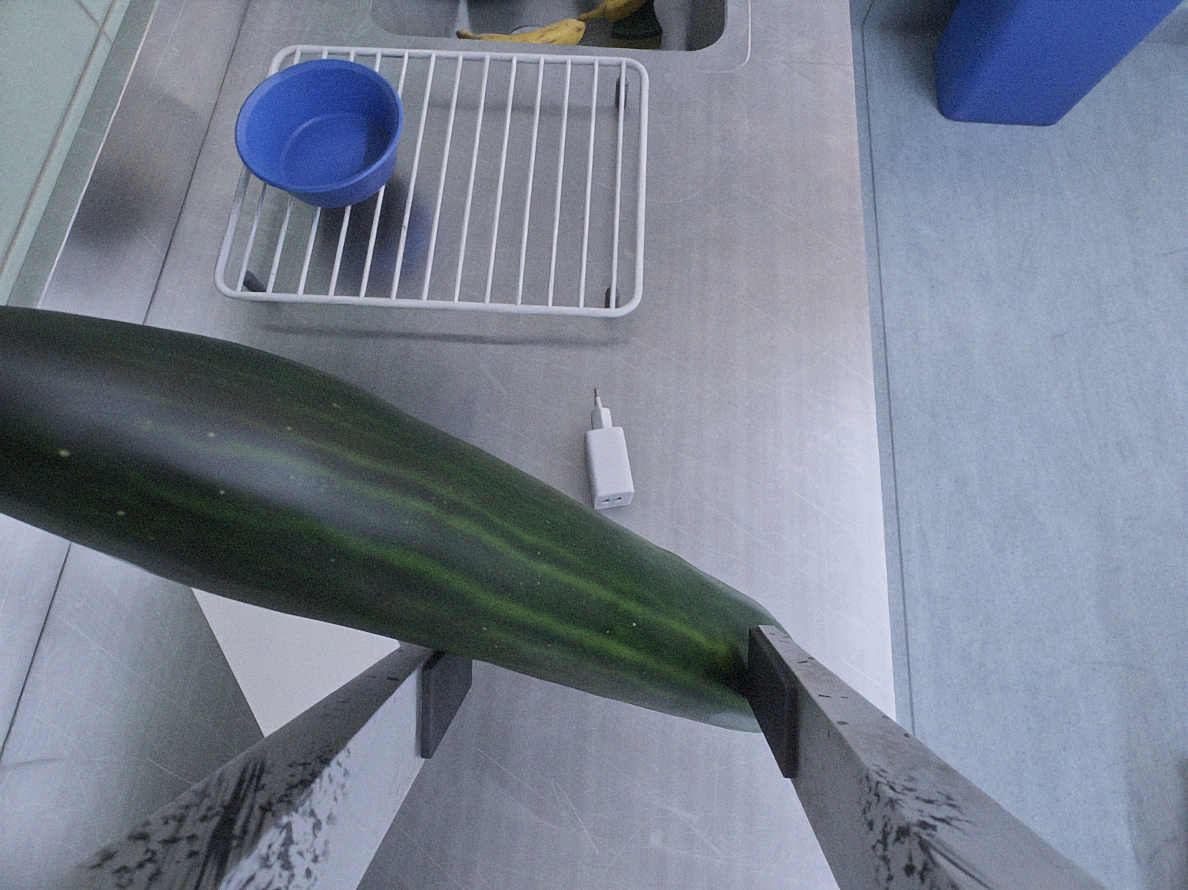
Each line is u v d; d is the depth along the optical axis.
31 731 0.423
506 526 0.102
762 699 0.127
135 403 0.071
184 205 0.552
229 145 0.572
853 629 0.442
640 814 0.407
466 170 0.563
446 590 0.094
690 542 0.461
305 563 0.083
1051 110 1.643
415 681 0.110
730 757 0.417
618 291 0.495
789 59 0.602
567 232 0.543
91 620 0.445
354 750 0.084
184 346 0.079
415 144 0.572
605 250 0.537
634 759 0.417
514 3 0.889
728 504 0.469
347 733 0.085
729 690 0.137
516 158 0.567
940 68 1.716
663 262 0.533
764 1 0.625
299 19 0.619
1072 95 1.593
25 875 0.397
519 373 0.502
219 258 0.499
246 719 0.425
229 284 0.528
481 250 0.538
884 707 0.426
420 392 0.498
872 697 0.428
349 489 0.084
